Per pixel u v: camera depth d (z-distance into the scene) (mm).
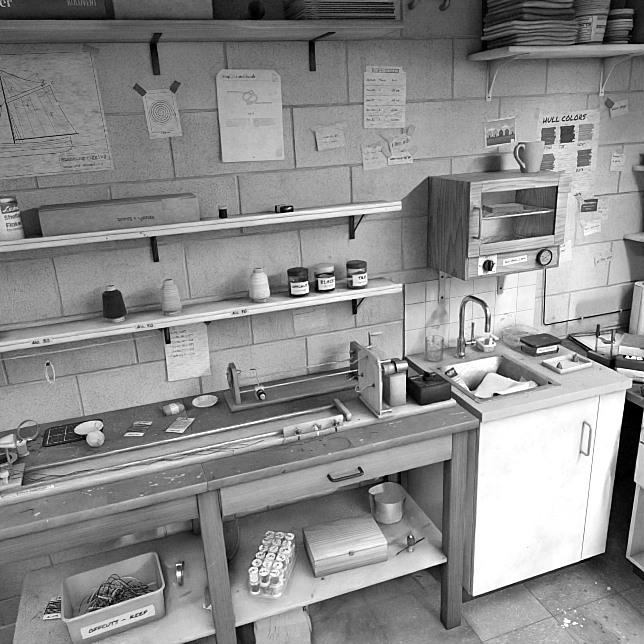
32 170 1752
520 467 2051
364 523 2122
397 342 2361
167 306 1899
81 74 1724
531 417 1999
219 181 1947
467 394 2022
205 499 1652
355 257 2191
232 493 1664
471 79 2136
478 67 2131
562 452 2098
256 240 2047
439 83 2100
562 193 2067
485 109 2189
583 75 2284
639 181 2526
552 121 2296
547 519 2176
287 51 1898
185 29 1558
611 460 2200
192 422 1936
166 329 2027
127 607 1788
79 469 1658
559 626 2137
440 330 2402
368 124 2055
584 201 2456
